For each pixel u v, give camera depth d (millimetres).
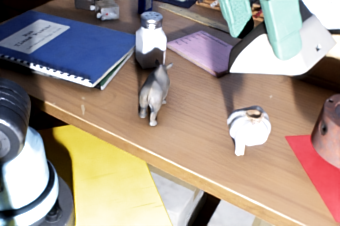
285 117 590
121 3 940
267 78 680
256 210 460
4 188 437
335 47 623
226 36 811
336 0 629
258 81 671
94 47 720
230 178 483
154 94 539
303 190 471
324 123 473
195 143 534
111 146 709
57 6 912
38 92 622
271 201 456
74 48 713
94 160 678
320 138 481
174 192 1100
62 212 532
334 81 653
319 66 654
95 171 657
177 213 1043
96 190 623
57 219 520
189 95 629
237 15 415
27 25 789
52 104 597
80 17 865
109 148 705
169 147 526
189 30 829
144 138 539
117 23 846
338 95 502
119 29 822
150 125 559
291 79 680
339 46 618
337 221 435
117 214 586
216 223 997
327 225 431
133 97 619
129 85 647
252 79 676
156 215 587
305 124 577
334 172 498
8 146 410
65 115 590
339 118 462
